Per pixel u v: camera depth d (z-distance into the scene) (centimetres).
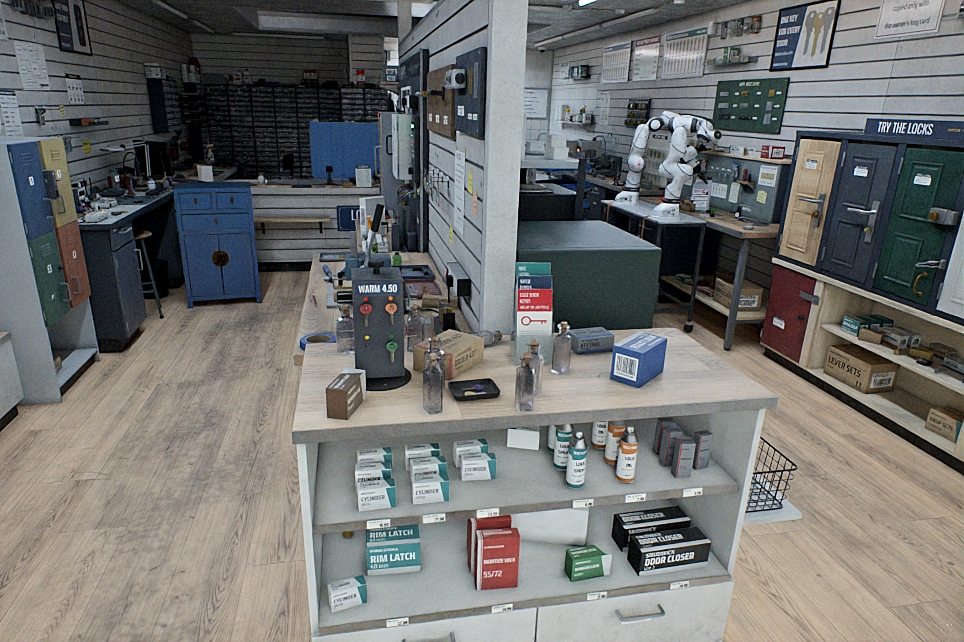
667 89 621.0
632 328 222.5
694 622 183.6
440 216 287.5
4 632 196.3
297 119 897.8
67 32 469.6
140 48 640.2
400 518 156.3
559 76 929.0
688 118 443.2
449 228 262.1
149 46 670.3
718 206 510.2
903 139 315.3
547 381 165.7
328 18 798.0
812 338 386.3
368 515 157.1
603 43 768.8
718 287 467.9
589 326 218.8
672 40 606.3
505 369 172.6
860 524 259.9
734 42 511.8
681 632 183.9
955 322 293.1
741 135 507.7
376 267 153.4
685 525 190.4
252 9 735.9
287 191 590.0
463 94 208.6
